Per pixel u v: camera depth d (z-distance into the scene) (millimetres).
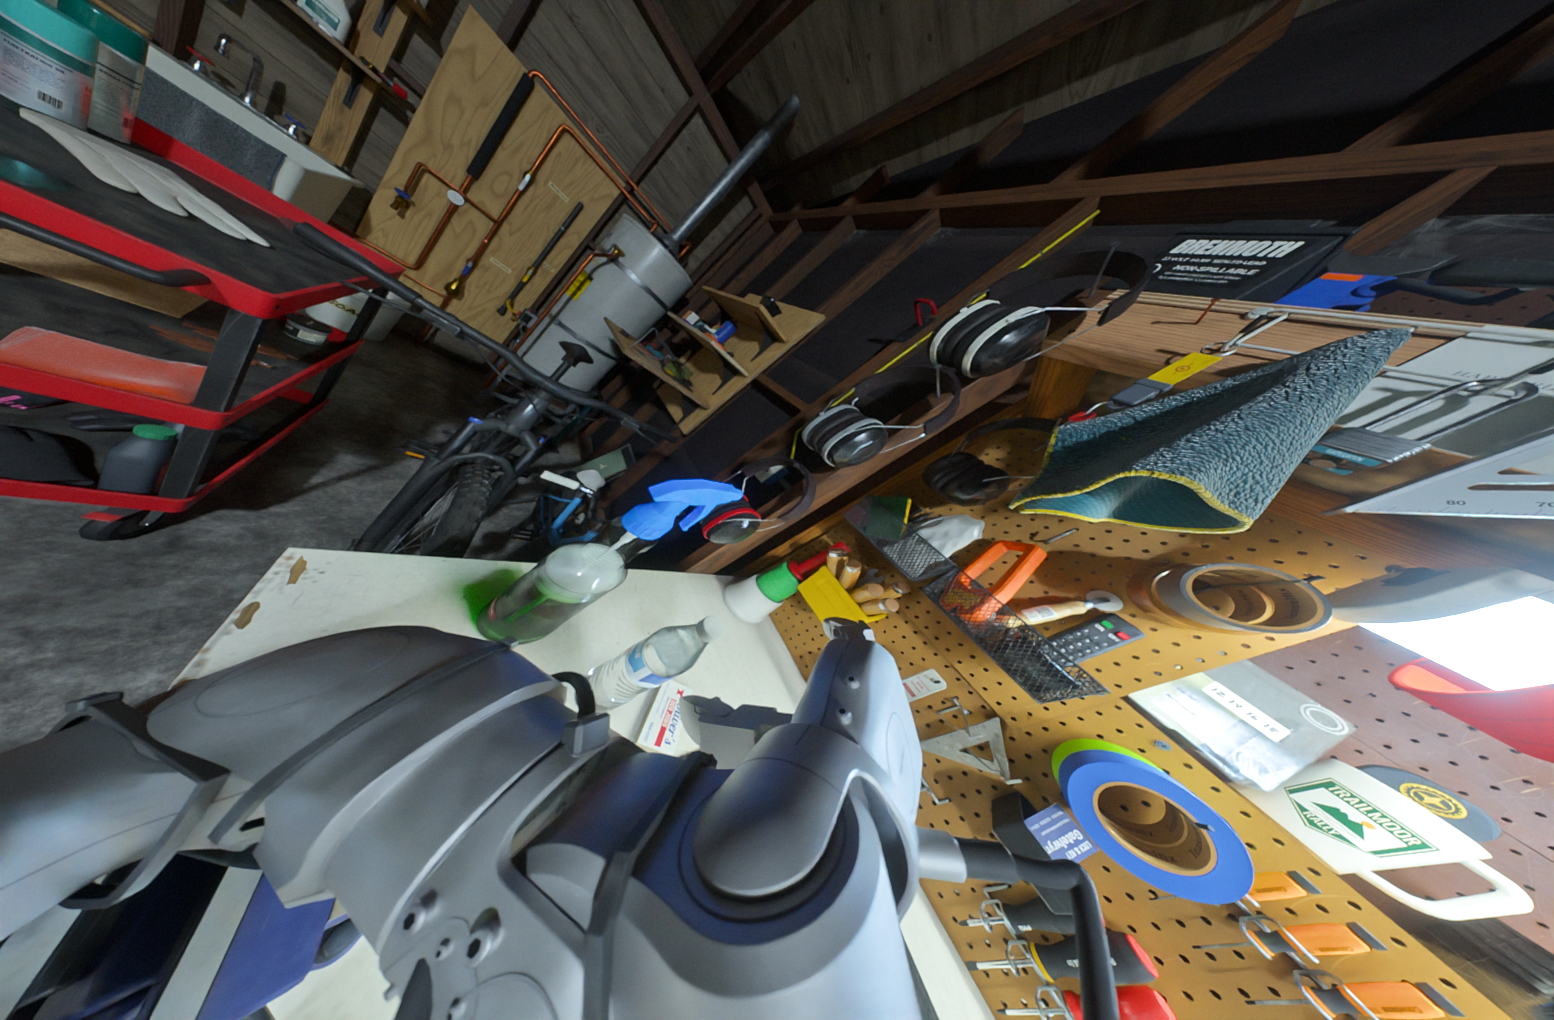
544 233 1804
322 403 1040
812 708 125
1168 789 308
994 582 513
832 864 65
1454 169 504
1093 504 273
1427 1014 238
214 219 577
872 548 651
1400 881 320
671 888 63
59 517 647
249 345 513
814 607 564
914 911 390
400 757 83
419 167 1446
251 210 702
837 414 447
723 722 144
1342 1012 255
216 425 579
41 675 519
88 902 78
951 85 1195
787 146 1818
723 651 532
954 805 438
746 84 1628
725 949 53
